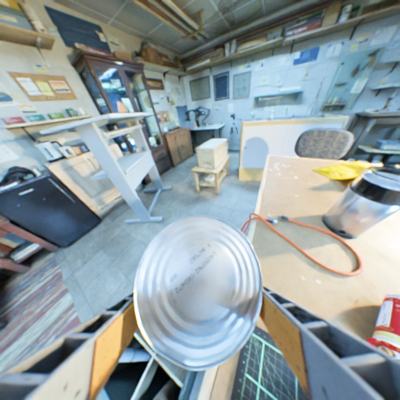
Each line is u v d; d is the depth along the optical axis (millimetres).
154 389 410
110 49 1480
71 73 1244
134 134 1397
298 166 646
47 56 1069
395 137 1698
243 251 72
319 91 1844
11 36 837
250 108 2520
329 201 404
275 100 2216
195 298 56
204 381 153
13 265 980
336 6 1223
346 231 281
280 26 1619
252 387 143
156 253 63
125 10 1243
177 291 56
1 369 570
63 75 1197
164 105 2522
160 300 53
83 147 1287
